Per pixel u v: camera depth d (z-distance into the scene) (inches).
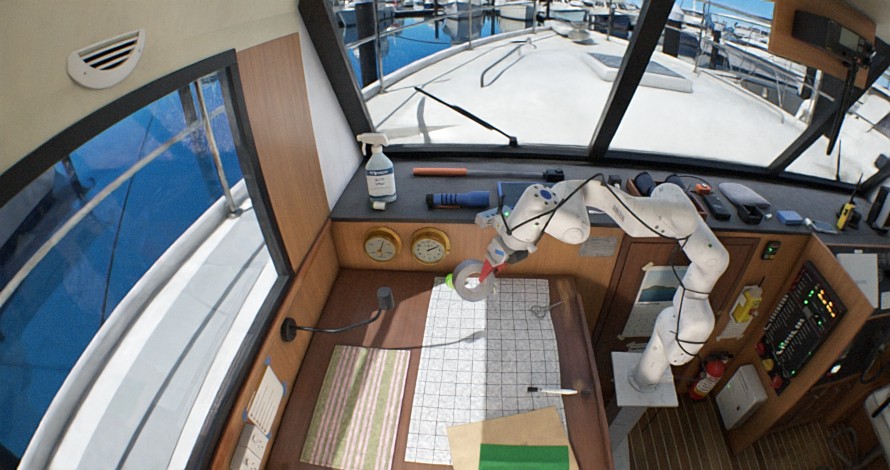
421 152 60.76
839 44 16.67
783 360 47.03
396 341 42.41
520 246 31.02
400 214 47.85
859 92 31.96
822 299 39.38
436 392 36.81
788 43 21.48
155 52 16.10
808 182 57.22
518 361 39.81
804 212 49.01
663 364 39.50
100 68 11.73
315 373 38.38
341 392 36.46
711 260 28.89
